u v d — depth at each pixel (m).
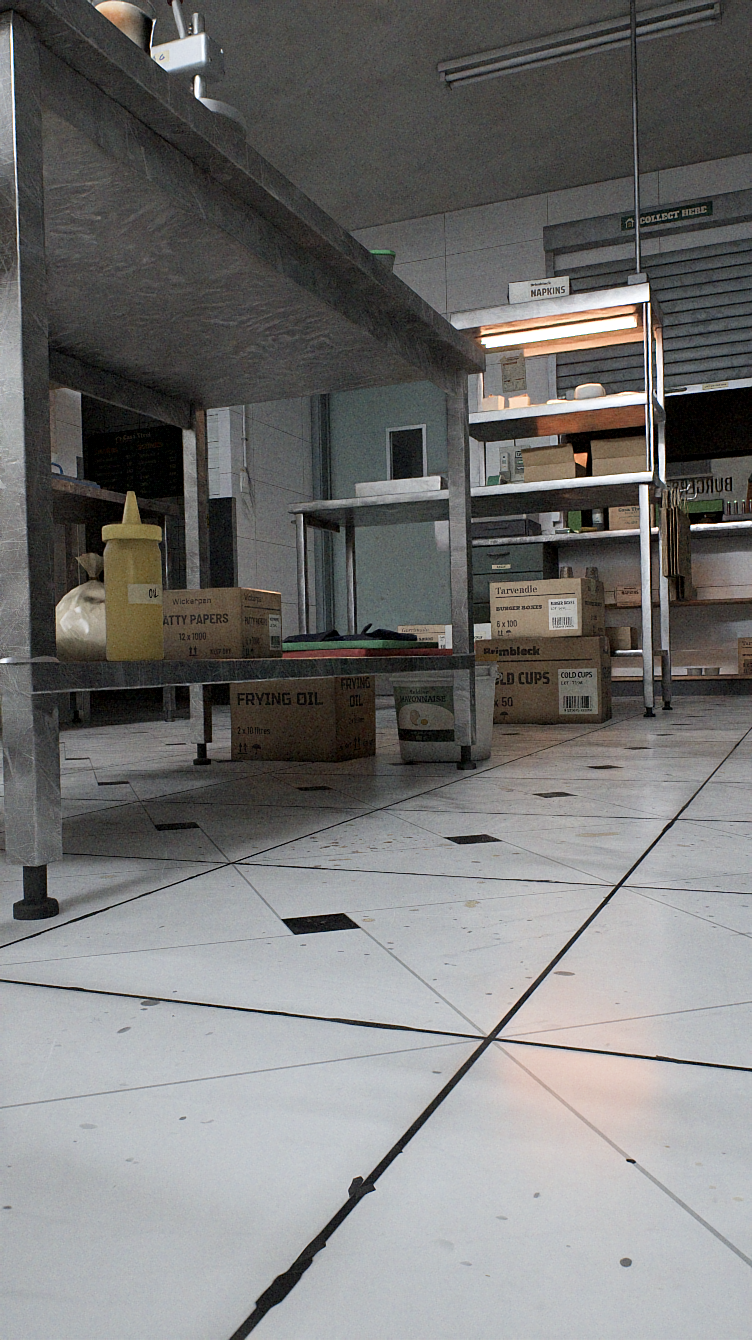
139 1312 0.379
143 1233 0.432
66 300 1.730
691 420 10.343
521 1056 0.613
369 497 4.245
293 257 1.505
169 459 7.310
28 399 0.972
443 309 6.524
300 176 5.973
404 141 5.600
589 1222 0.432
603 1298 0.381
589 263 6.174
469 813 1.579
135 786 2.044
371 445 6.849
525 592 3.665
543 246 6.167
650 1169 0.475
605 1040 0.635
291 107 5.228
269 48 4.722
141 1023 0.686
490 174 6.007
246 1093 0.570
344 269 1.624
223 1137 0.518
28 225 0.976
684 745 2.648
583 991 0.729
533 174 6.020
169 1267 0.407
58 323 1.845
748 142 5.705
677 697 5.527
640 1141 0.503
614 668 6.165
